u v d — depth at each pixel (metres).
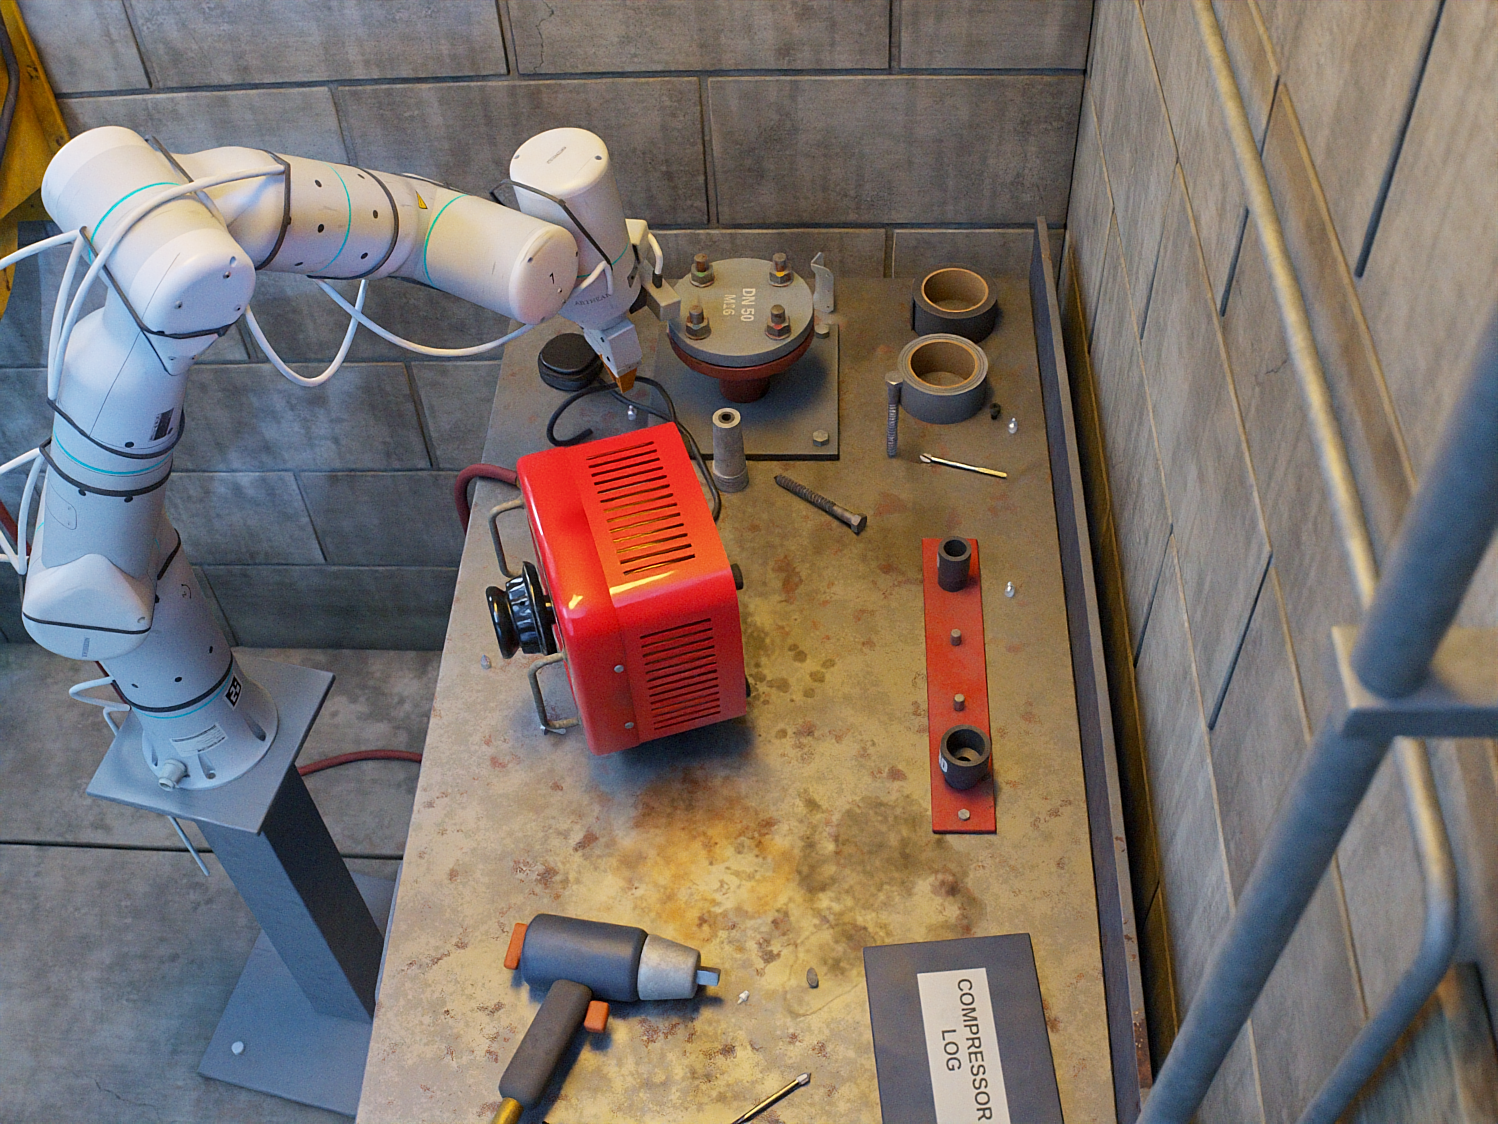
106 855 2.512
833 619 1.643
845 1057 1.337
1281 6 0.995
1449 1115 0.648
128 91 1.878
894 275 2.064
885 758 1.531
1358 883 0.849
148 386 1.240
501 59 1.829
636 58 1.822
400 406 2.289
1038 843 1.464
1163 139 1.383
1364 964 0.834
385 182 1.438
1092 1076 1.315
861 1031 1.351
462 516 1.862
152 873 2.488
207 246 1.172
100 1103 2.237
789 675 1.599
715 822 1.492
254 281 1.224
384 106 1.885
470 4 1.772
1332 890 0.894
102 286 2.123
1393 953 0.789
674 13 1.774
